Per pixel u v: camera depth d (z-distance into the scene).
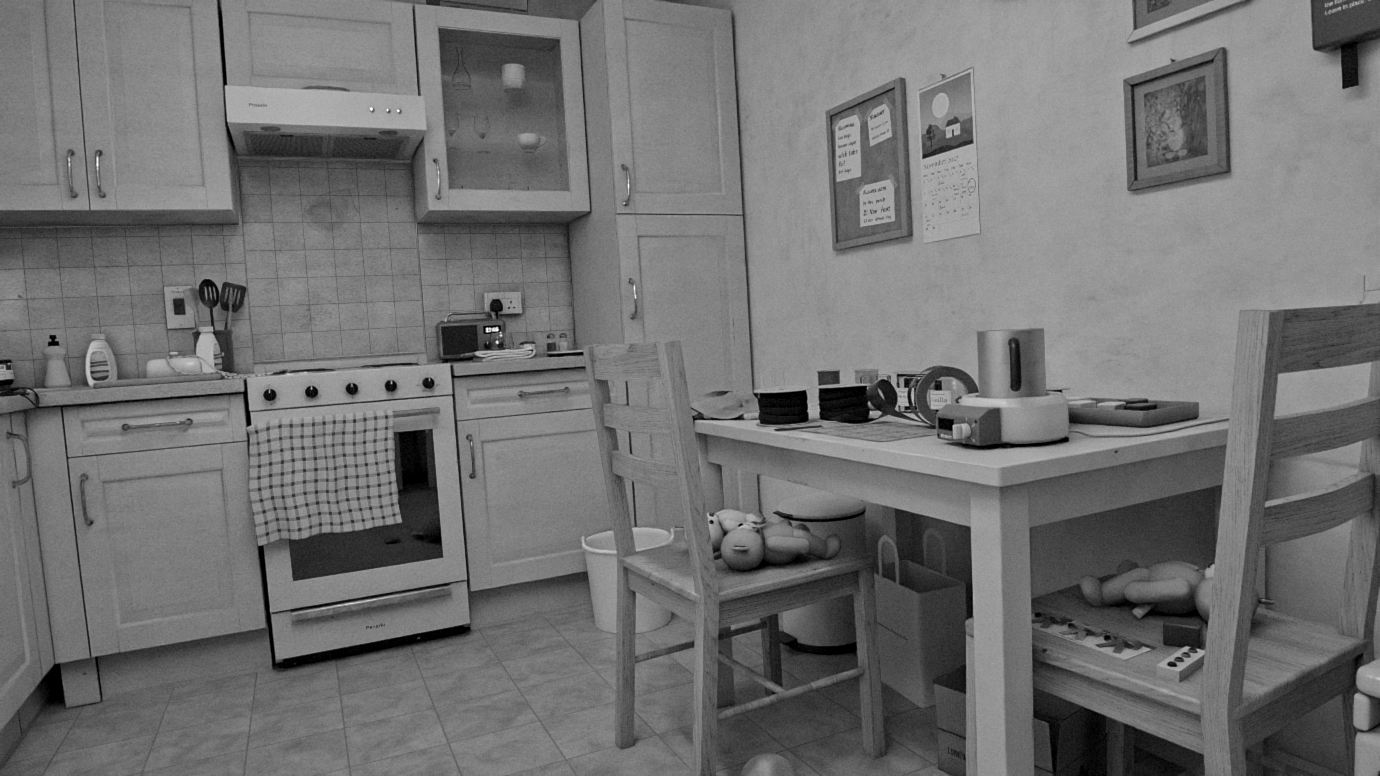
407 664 2.524
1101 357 1.799
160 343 2.810
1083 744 1.595
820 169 2.690
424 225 3.178
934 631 2.037
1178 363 1.638
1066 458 1.204
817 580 1.735
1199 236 1.576
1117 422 1.469
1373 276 1.285
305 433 2.421
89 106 2.441
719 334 3.106
